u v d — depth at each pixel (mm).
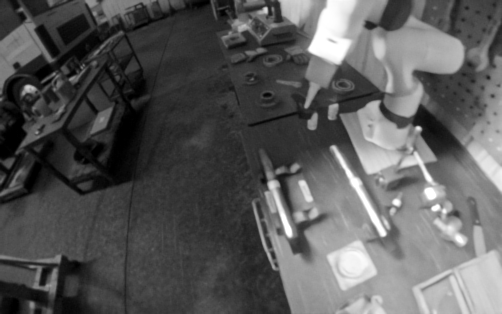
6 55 2403
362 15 308
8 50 2366
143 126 2484
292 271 467
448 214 458
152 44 4905
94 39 4233
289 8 1727
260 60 1273
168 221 1582
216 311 1109
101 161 1839
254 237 1408
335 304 396
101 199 1825
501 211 390
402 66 435
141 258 1395
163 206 1682
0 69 2502
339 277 432
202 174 1843
